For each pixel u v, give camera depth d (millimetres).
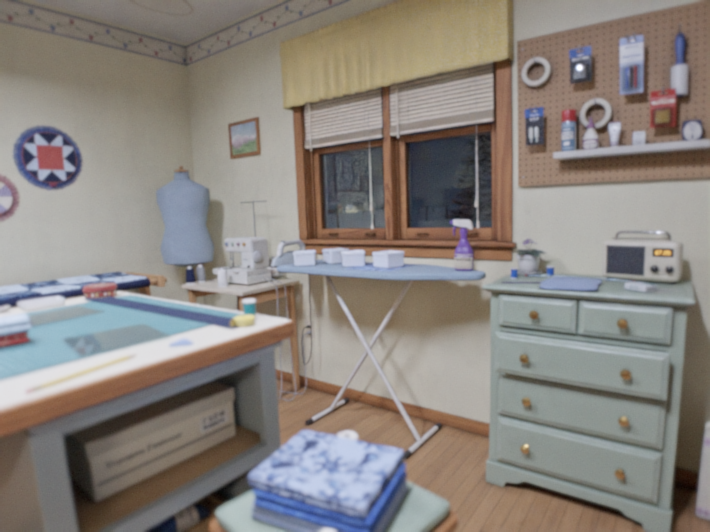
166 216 2987
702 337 1633
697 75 1523
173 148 3247
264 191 2953
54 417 613
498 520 1598
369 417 2471
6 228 2438
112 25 2839
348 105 2464
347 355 2701
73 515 678
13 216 2463
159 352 797
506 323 1700
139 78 3010
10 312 1200
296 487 707
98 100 2802
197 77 3232
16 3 2399
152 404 959
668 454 1433
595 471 1562
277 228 2923
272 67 2774
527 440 1701
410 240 2362
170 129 3219
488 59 1903
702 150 1545
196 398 985
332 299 2716
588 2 1716
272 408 1018
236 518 764
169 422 917
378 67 2223
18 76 2438
